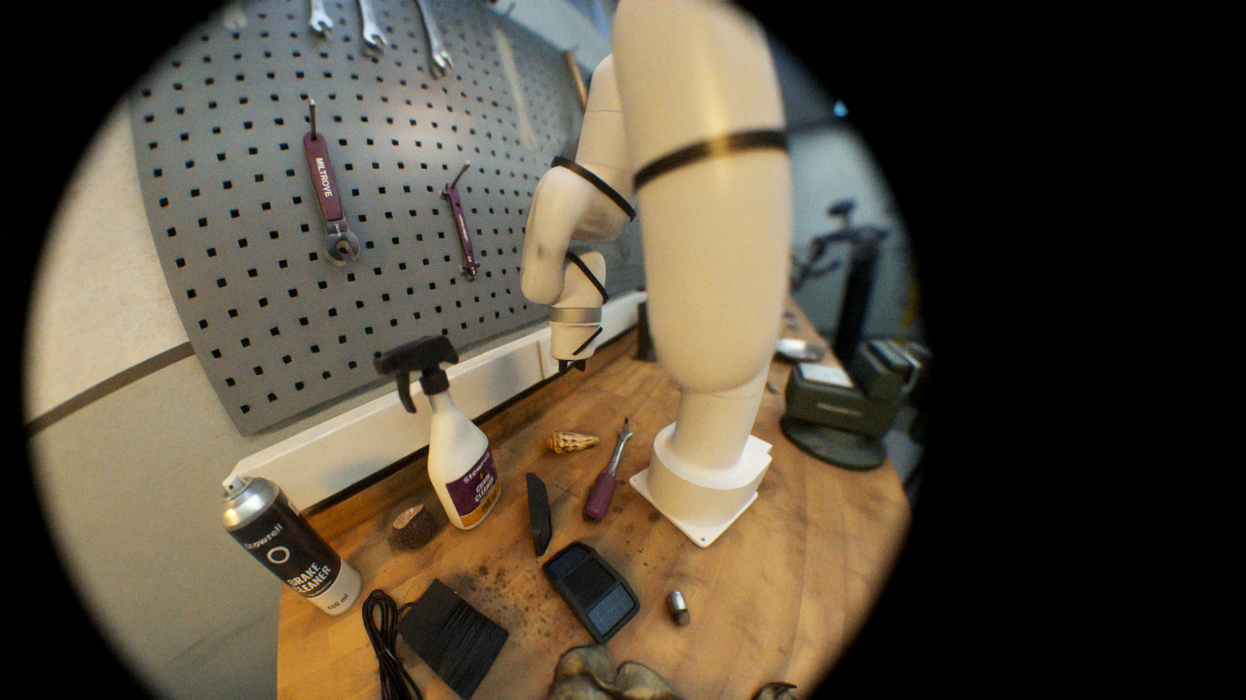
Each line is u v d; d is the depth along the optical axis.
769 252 0.066
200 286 0.177
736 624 0.112
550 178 0.197
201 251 0.170
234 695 0.223
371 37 0.172
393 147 0.256
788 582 0.113
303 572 0.178
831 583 0.088
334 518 0.310
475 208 0.365
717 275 0.086
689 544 0.194
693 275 0.095
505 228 0.389
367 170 0.248
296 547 0.177
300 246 0.231
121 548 0.141
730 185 0.065
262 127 0.165
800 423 0.235
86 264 0.099
